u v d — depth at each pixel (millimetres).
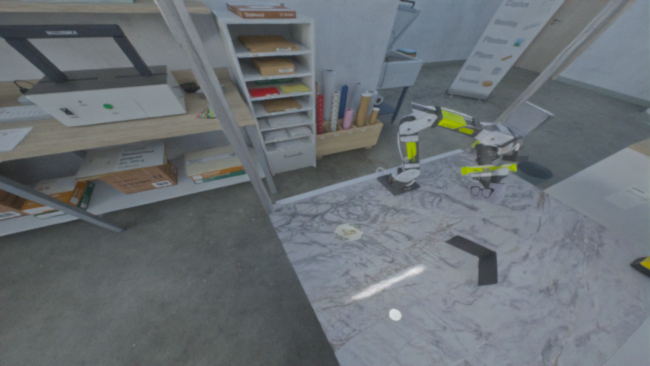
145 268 1289
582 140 2660
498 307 612
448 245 749
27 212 1209
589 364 529
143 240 1419
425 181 984
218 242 1435
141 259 1327
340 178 1947
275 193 1770
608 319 604
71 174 1547
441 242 757
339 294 617
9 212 1225
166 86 912
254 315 1141
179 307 1151
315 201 865
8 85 1029
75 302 1144
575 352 545
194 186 1523
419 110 604
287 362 1010
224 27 904
